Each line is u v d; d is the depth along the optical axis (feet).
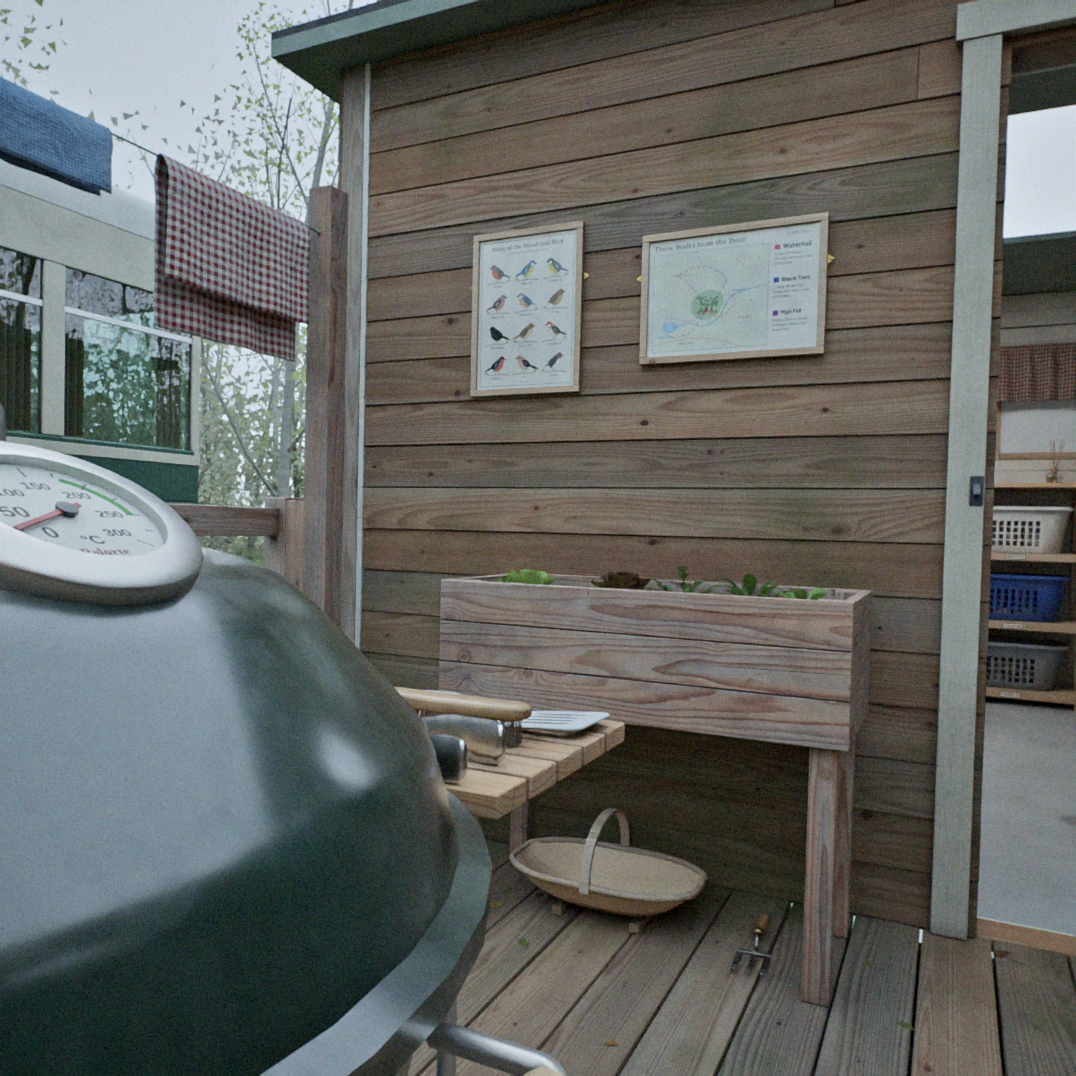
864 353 6.622
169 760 0.859
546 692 6.097
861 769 6.683
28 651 0.841
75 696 0.837
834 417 6.724
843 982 5.690
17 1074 0.650
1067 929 6.533
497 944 6.095
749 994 5.538
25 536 0.923
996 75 6.123
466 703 2.376
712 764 7.182
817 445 6.790
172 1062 0.732
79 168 5.710
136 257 16.129
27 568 0.894
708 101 7.115
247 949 0.813
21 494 1.026
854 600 5.394
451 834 1.305
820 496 6.786
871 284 6.595
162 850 0.790
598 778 7.627
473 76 8.050
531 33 7.799
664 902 6.081
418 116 8.328
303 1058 0.825
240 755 0.923
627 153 7.425
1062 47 6.158
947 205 6.354
